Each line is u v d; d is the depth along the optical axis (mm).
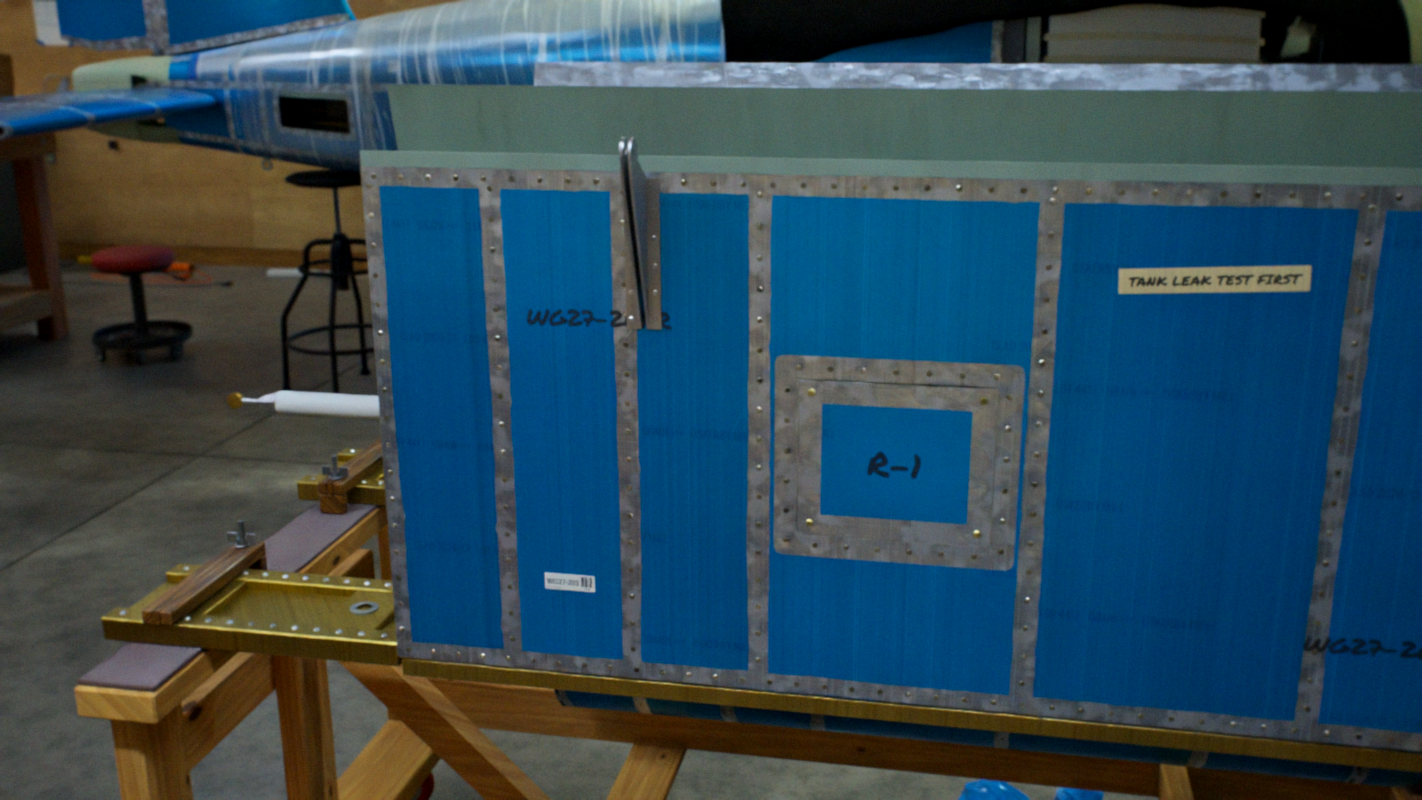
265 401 1616
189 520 3905
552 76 1955
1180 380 1331
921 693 1476
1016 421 1374
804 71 1886
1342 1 3785
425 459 1516
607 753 2697
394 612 1578
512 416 1480
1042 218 1314
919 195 1331
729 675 1516
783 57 4064
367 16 7015
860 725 2126
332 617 1664
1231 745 1425
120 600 3392
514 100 1468
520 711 2418
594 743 2733
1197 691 1415
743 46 4104
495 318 1453
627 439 1462
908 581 1443
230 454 4463
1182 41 3822
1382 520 1330
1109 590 1403
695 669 1522
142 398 5087
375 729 2790
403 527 1545
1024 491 1392
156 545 3729
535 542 1517
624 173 1325
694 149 1457
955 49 3953
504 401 1478
